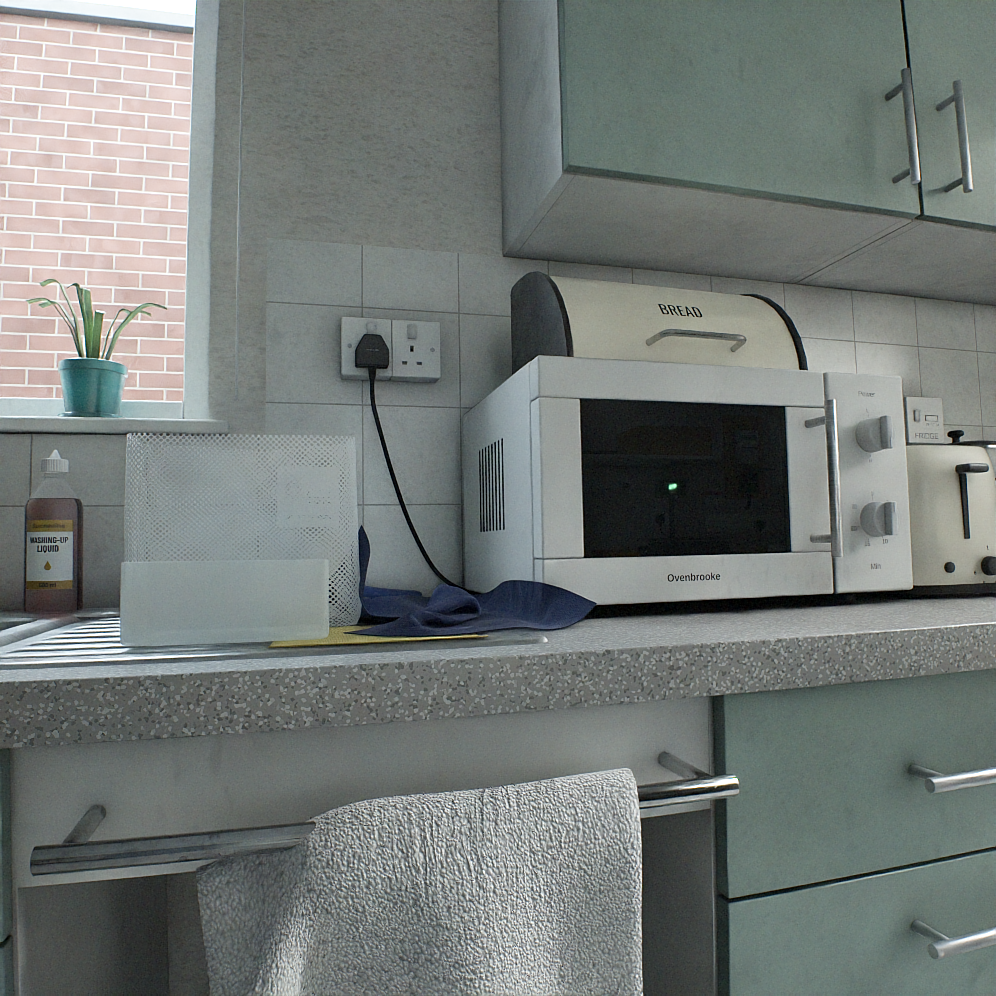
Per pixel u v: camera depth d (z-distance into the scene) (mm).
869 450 837
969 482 898
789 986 576
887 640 598
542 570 734
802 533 815
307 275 1100
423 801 451
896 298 1388
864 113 1032
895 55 1056
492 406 919
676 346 900
